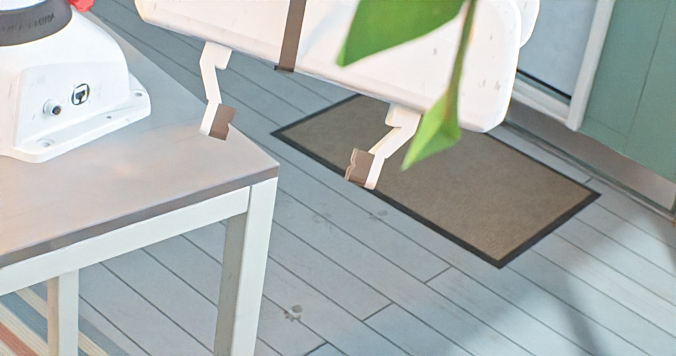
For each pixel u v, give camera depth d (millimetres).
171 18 588
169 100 1184
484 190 2487
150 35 2907
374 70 597
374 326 2077
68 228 985
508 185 2516
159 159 1091
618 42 2447
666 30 2353
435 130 285
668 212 2508
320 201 2385
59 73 1065
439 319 2115
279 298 2110
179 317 2031
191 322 2024
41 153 1059
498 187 2504
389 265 2233
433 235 2334
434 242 2314
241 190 1099
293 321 2061
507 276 2249
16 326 1947
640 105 2459
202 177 1075
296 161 2500
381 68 597
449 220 2376
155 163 1085
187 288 2100
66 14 1061
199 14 588
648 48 2399
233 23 590
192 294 2088
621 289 2257
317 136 2586
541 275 2265
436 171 2527
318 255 2232
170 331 1997
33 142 1071
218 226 2270
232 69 2808
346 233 2303
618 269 2313
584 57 2489
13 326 1946
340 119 2661
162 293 2080
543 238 2373
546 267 2289
